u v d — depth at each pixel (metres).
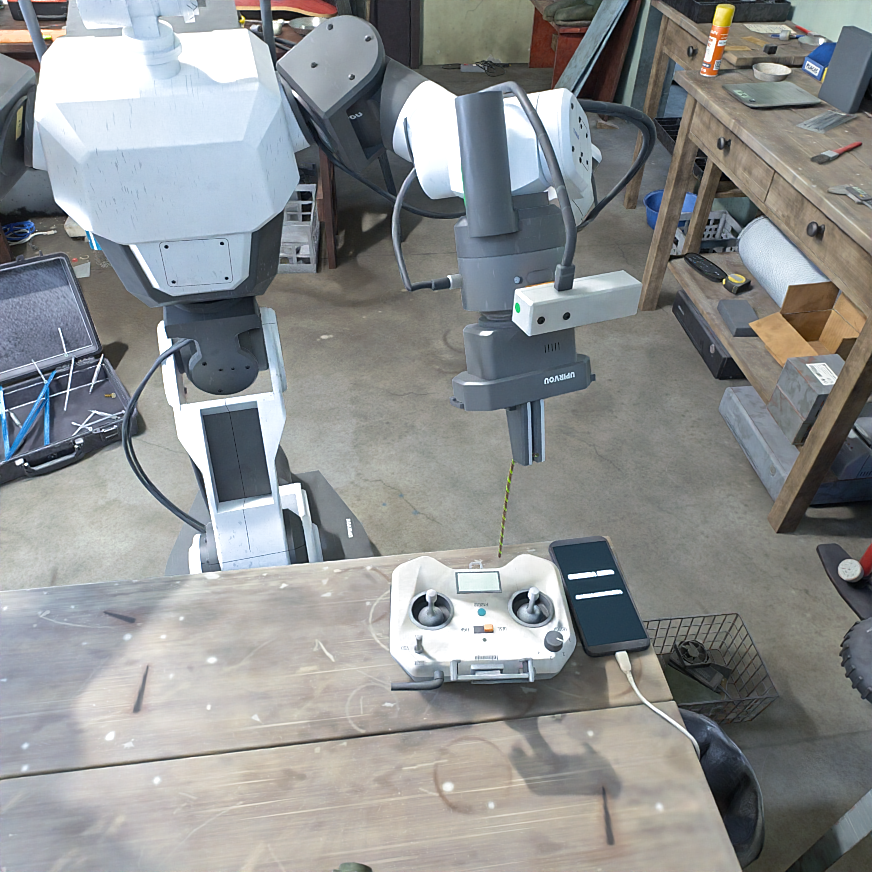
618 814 0.664
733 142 2.028
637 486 2.069
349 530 1.713
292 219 3.139
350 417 2.258
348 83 0.827
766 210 1.901
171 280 0.928
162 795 0.668
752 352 2.205
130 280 0.944
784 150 1.793
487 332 0.582
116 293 2.740
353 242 3.056
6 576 1.806
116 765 0.691
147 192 0.819
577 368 0.614
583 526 1.958
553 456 2.150
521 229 0.549
